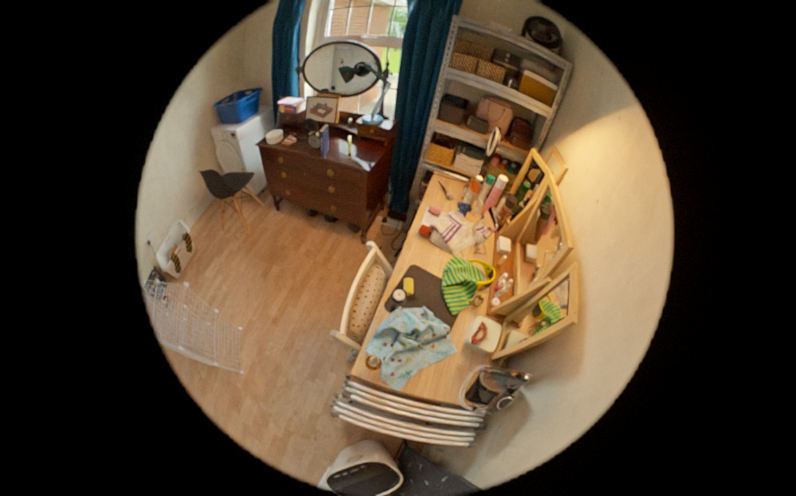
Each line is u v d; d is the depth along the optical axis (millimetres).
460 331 819
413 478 483
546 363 524
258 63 1420
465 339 777
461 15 886
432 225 1095
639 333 204
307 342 1339
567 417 276
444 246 1057
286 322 1393
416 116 1465
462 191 1354
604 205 489
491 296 912
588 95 569
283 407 979
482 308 893
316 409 1039
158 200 1046
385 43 1290
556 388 404
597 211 526
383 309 839
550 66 915
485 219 1033
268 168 1581
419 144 1633
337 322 1478
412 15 904
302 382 1145
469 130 1248
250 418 812
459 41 925
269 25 1040
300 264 1709
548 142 1038
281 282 1578
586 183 617
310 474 618
